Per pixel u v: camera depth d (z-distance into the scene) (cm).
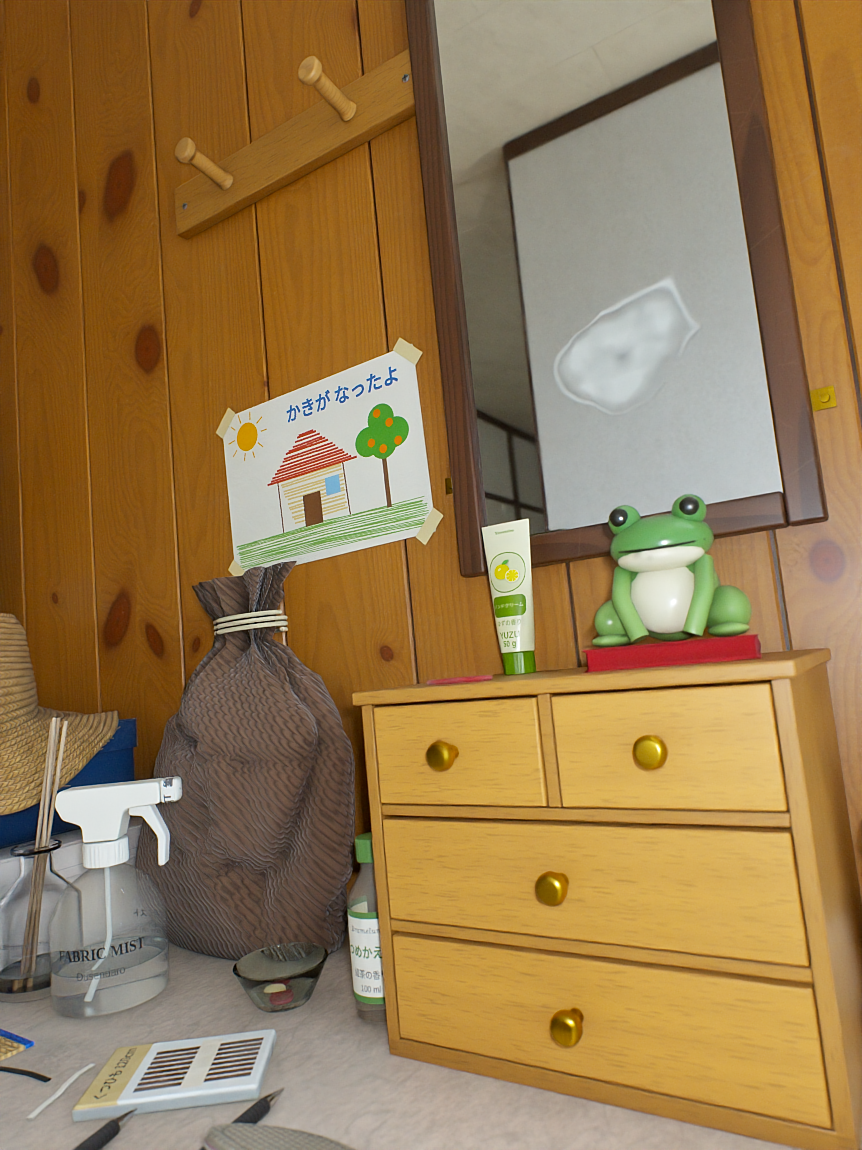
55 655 105.2
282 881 68.1
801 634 56.1
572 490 64.9
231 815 68.4
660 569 49.4
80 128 107.6
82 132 107.3
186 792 70.3
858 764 53.8
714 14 59.5
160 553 94.5
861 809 53.6
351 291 80.2
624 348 63.0
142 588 96.0
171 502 93.8
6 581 112.5
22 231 114.4
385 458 76.6
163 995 62.9
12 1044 55.7
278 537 83.9
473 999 46.7
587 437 64.4
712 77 60.2
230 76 91.6
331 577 79.9
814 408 56.1
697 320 60.0
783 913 37.8
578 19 66.6
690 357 60.2
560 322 66.2
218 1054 50.1
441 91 73.9
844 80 56.2
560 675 47.3
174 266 95.5
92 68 106.7
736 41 58.5
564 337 65.9
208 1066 48.7
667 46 62.2
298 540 82.3
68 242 107.9
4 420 114.7
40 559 108.1
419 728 49.6
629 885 41.9
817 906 37.1
